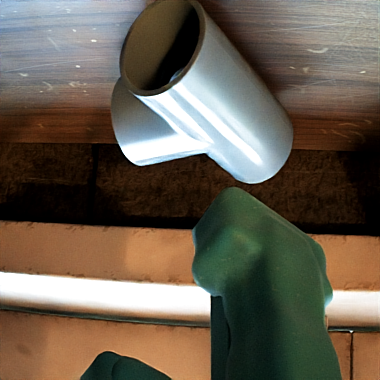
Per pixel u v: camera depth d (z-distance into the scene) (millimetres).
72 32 218
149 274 272
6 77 252
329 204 295
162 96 182
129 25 212
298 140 292
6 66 243
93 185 318
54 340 378
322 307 96
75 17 209
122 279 273
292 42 214
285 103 258
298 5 193
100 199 308
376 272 261
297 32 208
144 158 229
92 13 206
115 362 136
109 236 280
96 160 323
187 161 310
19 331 382
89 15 207
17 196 313
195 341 369
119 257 276
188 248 274
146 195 306
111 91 260
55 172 316
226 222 103
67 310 381
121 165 313
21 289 320
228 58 191
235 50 200
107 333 376
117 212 305
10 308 407
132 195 307
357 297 271
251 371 84
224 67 189
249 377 84
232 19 204
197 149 217
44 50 230
